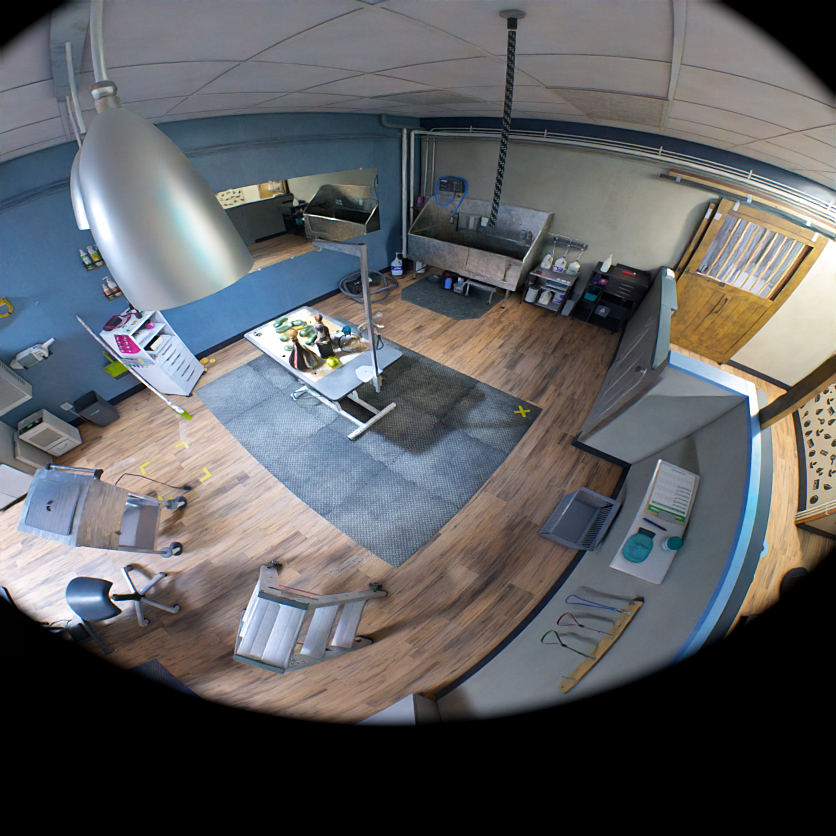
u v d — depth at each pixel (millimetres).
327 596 840
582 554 1177
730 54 218
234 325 3015
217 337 2920
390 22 453
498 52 652
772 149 851
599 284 2950
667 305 1905
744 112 539
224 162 2017
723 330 2381
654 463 1389
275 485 1762
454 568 1254
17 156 869
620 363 2305
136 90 668
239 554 1283
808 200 1163
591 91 943
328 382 1594
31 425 1449
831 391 1304
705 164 1679
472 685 445
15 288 1274
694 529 646
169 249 206
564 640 526
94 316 1855
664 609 374
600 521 1314
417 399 2448
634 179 2255
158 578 963
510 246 3648
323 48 635
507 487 1732
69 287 1607
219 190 2141
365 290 1139
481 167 3218
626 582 670
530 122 2482
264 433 2135
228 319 2921
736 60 230
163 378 2165
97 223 175
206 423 2191
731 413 984
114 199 166
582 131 2239
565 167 2624
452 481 1796
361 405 2399
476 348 2999
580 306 3528
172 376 2191
